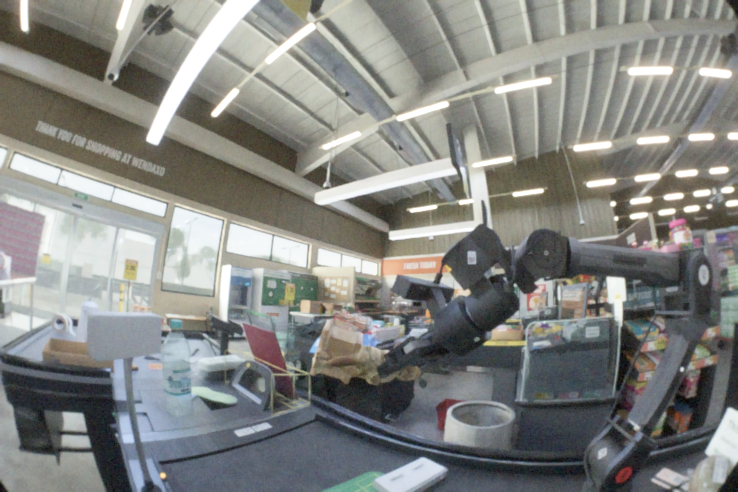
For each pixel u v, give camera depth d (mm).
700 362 351
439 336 294
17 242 1018
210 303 5270
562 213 7893
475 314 273
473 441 909
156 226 4227
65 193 2518
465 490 284
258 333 768
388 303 11561
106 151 3246
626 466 103
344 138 5847
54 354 339
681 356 120
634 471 92
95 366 471
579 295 1167
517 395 1033
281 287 6285
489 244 281
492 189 9864
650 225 3846
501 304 254
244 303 5704
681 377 110
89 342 167
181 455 299
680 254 152
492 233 282
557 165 8247
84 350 530
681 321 140
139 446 184
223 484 261
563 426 799
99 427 380
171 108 1238
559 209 7971
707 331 367
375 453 447
